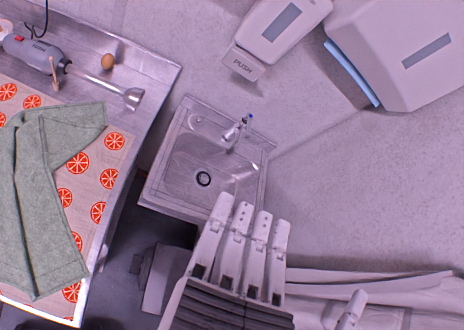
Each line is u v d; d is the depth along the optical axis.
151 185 0.500
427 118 0.332
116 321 0.882
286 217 0.652
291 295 0.450
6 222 0.232
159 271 0.726
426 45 0.210
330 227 0.488
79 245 0.320
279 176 0.776
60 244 0.296
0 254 0.210
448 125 0.281
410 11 0.179
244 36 0.332
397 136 0.398
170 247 0.782
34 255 0.256
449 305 0.159
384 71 0.291
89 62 0.443
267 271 0.144
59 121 0.358
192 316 0.080
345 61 0.343
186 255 0.801
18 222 0.248
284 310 0.109
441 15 0.159
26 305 0.212
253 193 0.703
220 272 0.123
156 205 0.507
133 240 1.129
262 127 0.700
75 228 0.326
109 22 0.391
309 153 0.675
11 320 0.529
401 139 0.386
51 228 0.294
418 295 0.203
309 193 0.606
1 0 0.248
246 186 0.756
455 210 0.233
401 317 0.212
